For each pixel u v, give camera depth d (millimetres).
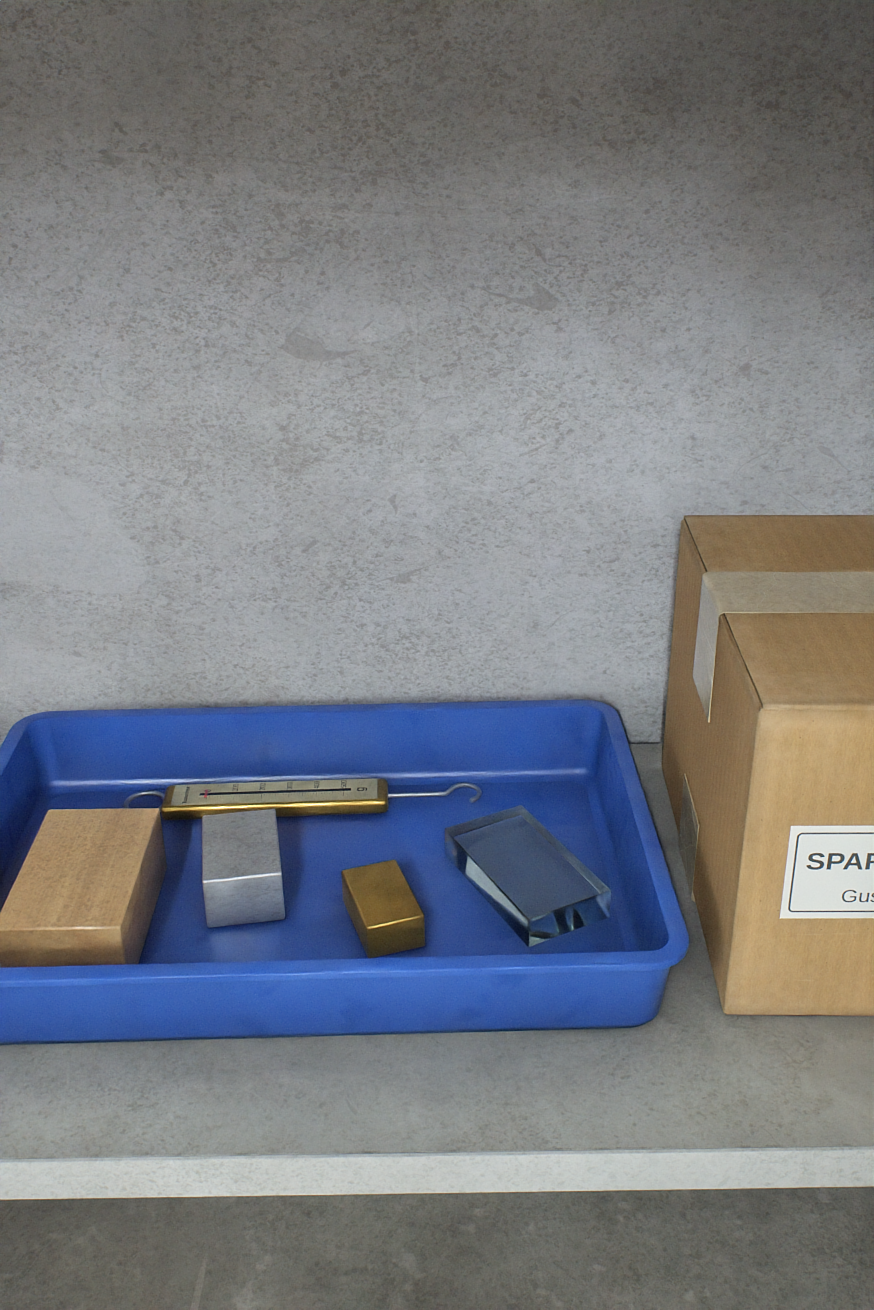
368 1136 538
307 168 684
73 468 757
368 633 807
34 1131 542
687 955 639
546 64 663
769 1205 647
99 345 725
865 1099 554
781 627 591
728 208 696
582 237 702
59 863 640
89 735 766
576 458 758
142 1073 572
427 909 669
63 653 811
